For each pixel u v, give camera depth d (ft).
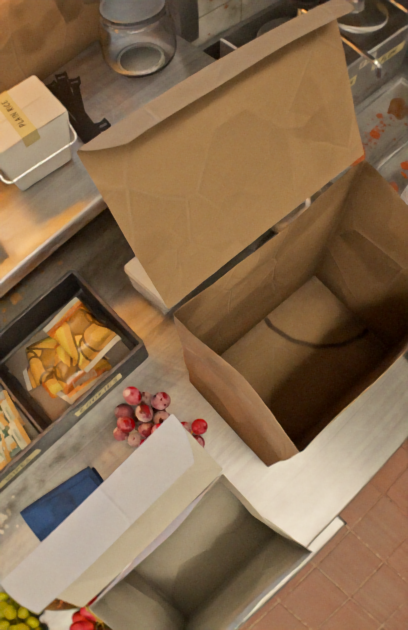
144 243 1.371
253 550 2.240
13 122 1.979
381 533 4.947
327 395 2.472
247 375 2.508
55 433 2.293
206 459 1.430
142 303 2.636
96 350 2.384
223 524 2.281
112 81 2.504
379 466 2.359
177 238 1.429
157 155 1.255
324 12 1.216
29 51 2.277
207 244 1.500
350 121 1.598
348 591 4.759
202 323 1.898
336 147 1.616
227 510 2.302
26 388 2.460
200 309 1.726
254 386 2.491
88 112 2.437
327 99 1.490
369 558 4.866
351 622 4.643
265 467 2.366
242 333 2.535
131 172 1.233
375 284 2.191
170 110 1.069
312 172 1.606
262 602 2.363
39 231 2.221
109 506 1.123
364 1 2.660
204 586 2.186
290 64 1.347
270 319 2.600
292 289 2.588
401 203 1.689
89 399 2.311
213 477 1.490
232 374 1.547
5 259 2.179
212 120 1.295
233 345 2.556
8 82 2.324
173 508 1.430
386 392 2.472
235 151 1.395
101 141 1.082
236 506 2.308
